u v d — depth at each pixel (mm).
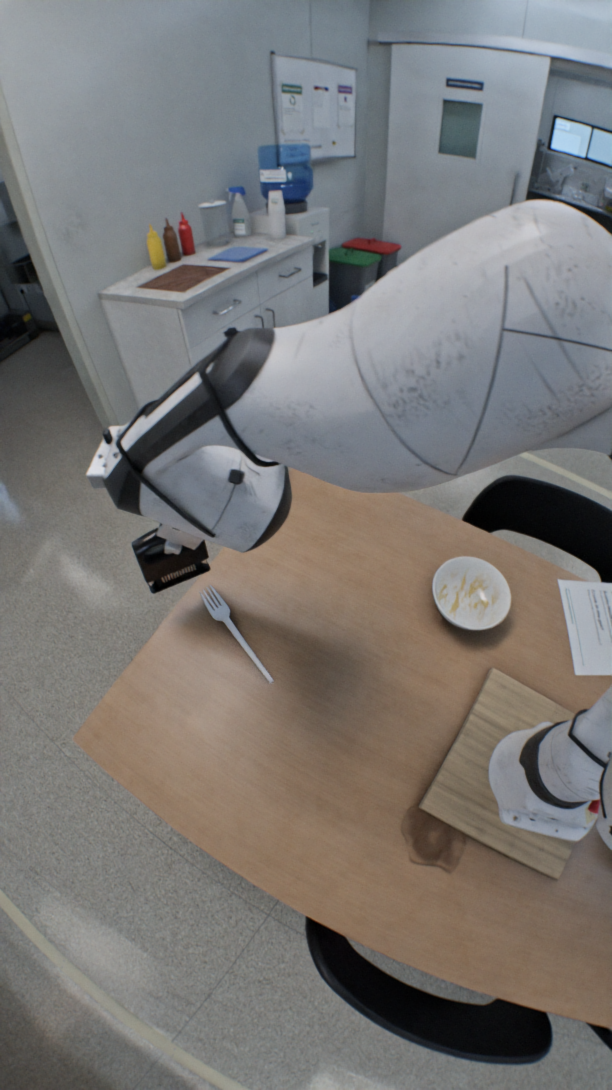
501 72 1363
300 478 947
